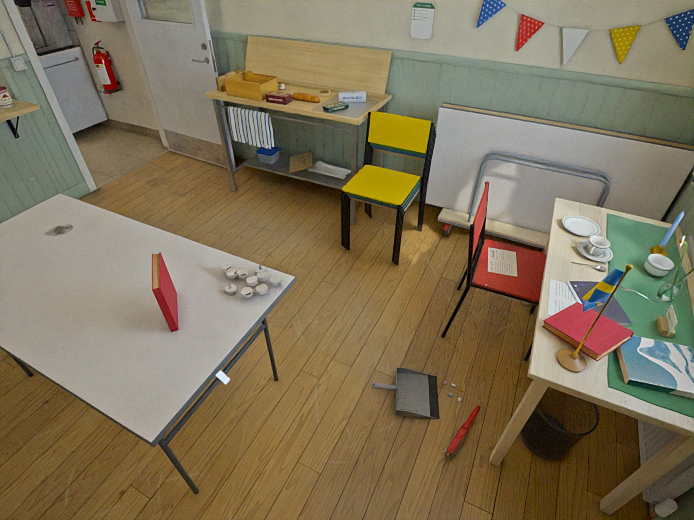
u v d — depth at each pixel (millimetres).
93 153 4130
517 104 2592
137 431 1072
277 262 2762
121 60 3971
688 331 1354
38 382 2014
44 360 1248
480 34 2451
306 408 1918
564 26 2236
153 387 1178
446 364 2114
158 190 3527
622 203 2419
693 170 2174
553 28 2265
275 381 2033
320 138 3454
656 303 1460
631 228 1835
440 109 2587
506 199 2749
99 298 1464
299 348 2195
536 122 2380
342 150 3428
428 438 1803
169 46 3302
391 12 2604
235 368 2092
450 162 2775
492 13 2332
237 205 3332
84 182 3431
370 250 2867
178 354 1272
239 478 1667
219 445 1775
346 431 1829
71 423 1845
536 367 1247
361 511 1572
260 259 2786
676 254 1685
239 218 3182
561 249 1712
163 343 1305
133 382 1190
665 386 1157
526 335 2265
